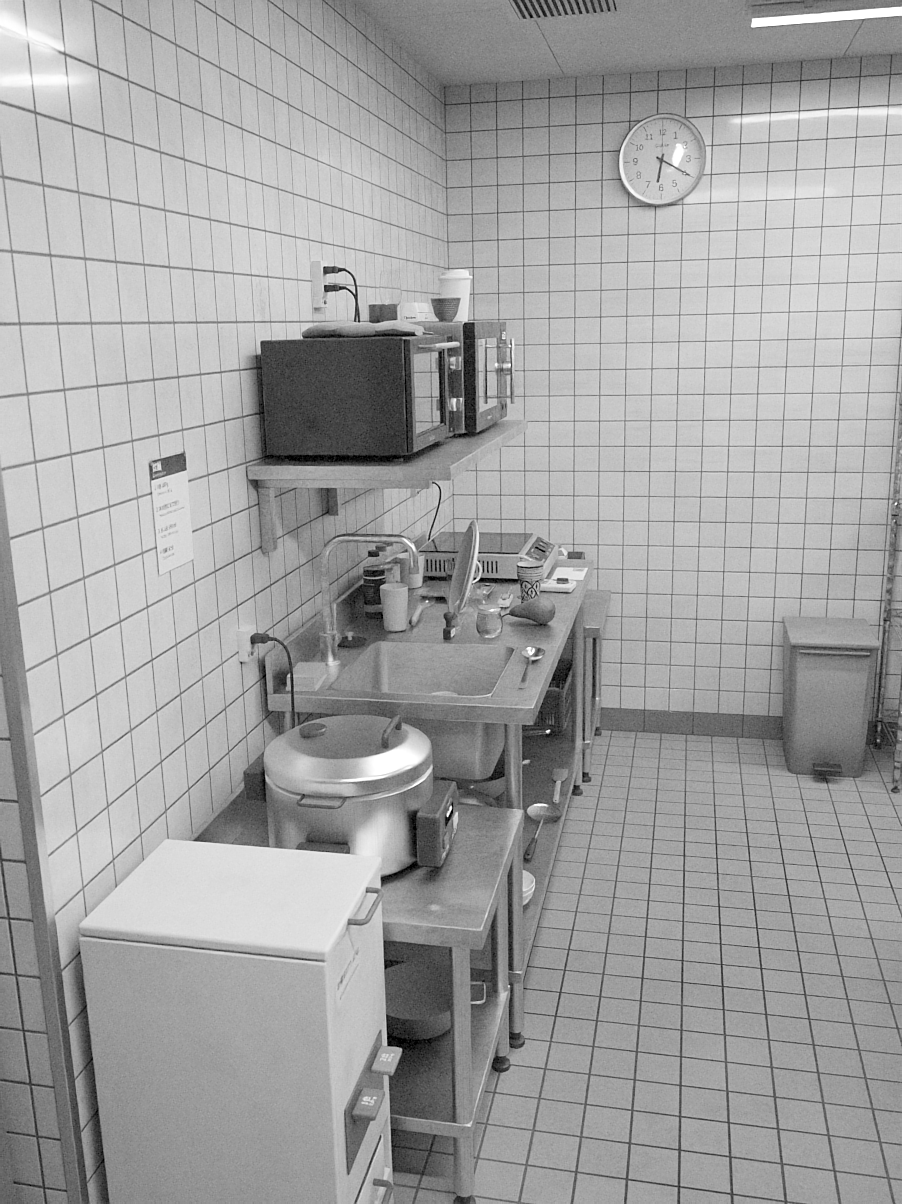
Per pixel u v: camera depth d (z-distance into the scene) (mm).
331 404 2336
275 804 2091
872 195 3870
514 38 3421
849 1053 2527
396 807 2054
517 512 4418
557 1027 2645
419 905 2002
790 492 4171
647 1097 2399
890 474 4079
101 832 1816
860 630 4029
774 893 3236
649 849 3523
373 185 3232
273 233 2477
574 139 4036
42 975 1689
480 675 2819
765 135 3897
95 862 1800
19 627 1571
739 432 4159
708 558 4297
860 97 3805
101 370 1773
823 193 3902
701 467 4220
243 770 2400
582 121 4016
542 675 2550
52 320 1633
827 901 3184
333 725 2210
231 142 2240
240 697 2372
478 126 4097
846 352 4011
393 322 2462
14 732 1593
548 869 2995
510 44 3493
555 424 4301
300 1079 1671
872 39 3541
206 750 2209
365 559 3267
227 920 1694
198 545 2145
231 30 2224
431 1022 2241
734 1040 2582
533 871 2986
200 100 2095
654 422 4218
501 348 3129
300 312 2663
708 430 4182
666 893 3250
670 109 3943
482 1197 2136
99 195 1751
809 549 4207
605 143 4017
